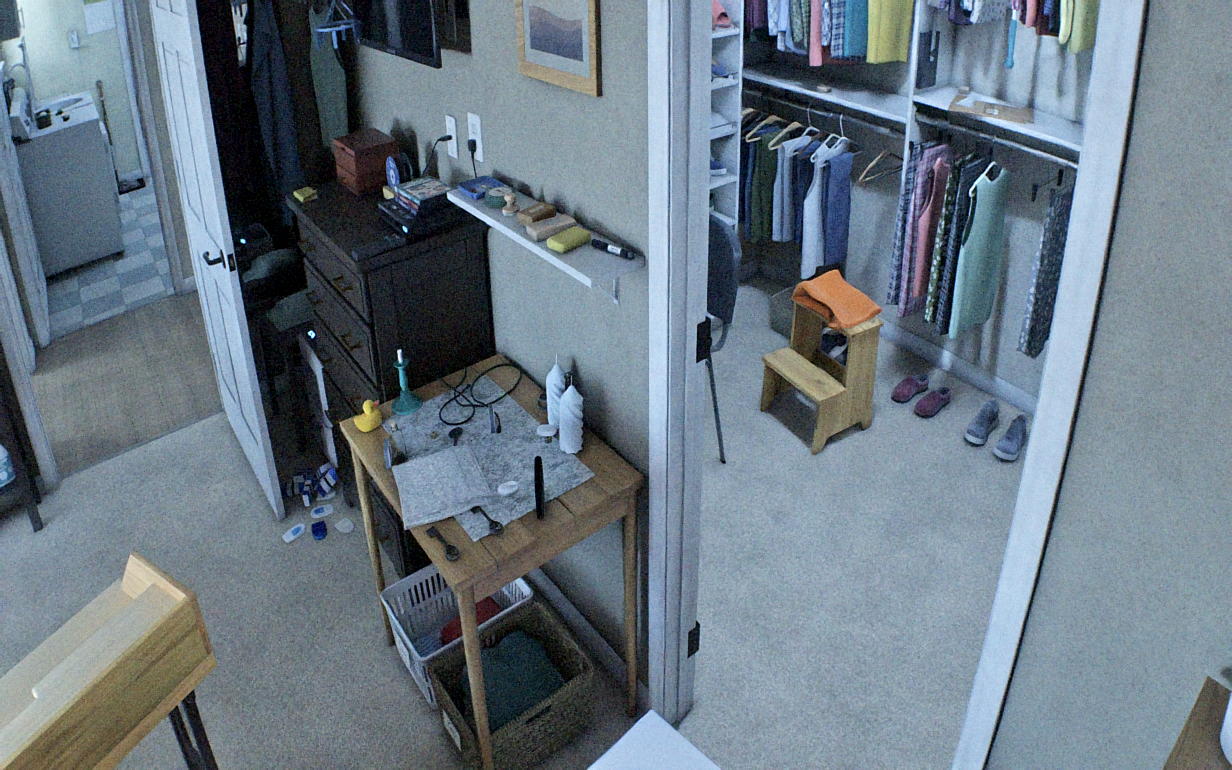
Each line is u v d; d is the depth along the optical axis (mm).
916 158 3611
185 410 4073
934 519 3234
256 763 2386
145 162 7658
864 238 4439
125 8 4509
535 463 2102
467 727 2237
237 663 2714
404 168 2817
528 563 2040
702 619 2865
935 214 3607
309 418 3560
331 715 2547
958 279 3437
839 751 2393
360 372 2705
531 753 2358
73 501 3451
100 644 1514
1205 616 1039
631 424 2222
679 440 2117
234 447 3791
